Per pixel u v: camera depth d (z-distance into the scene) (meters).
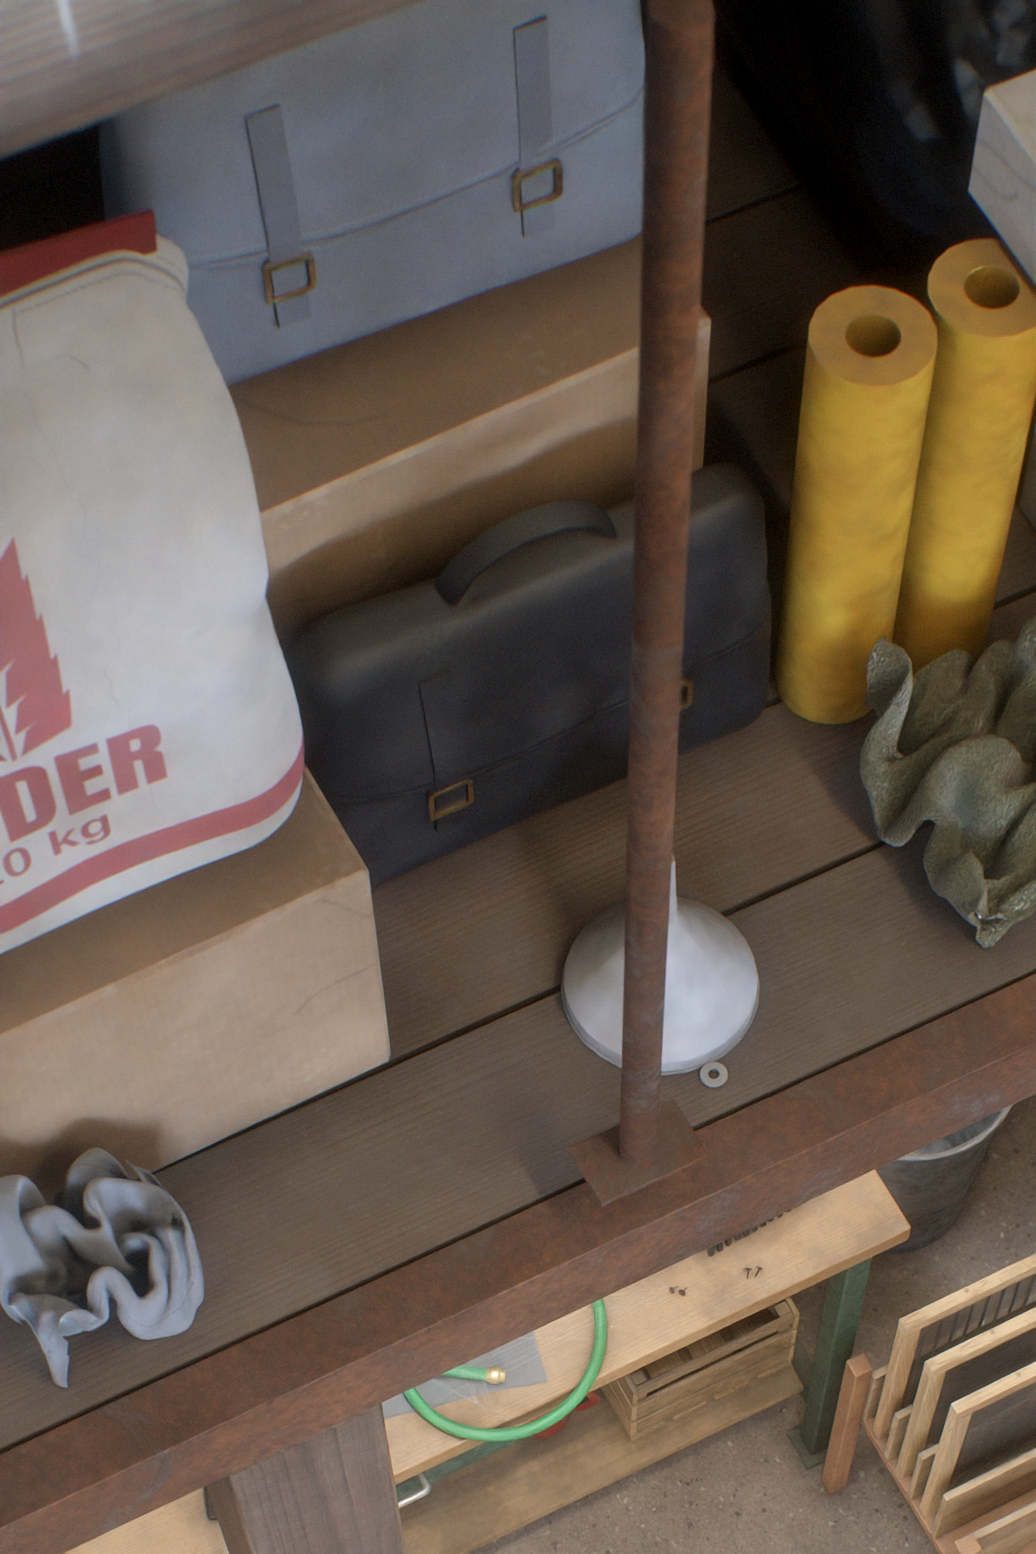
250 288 1.882
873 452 1.936
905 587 2.151
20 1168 1.971
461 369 1.968
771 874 2.168
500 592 1.963
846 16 2.174
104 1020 1.867
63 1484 1.981
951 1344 4.330
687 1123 2.015
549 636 1.997
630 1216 2.059
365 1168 2.073
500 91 1.833
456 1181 2.070
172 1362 2.016
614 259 2.006
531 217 1.935
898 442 1.935
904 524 2.031
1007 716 2.134
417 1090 2.097
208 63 1.067
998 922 2.129
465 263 1.947
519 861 2.171
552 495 2.060
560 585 1.971
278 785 1.813
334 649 1.938
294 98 1.773
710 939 2.071
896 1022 2.120
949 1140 5.034
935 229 2.241
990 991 2.133
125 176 1.782
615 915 2.097
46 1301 1.939
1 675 1.618
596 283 1.998
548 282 1.998
